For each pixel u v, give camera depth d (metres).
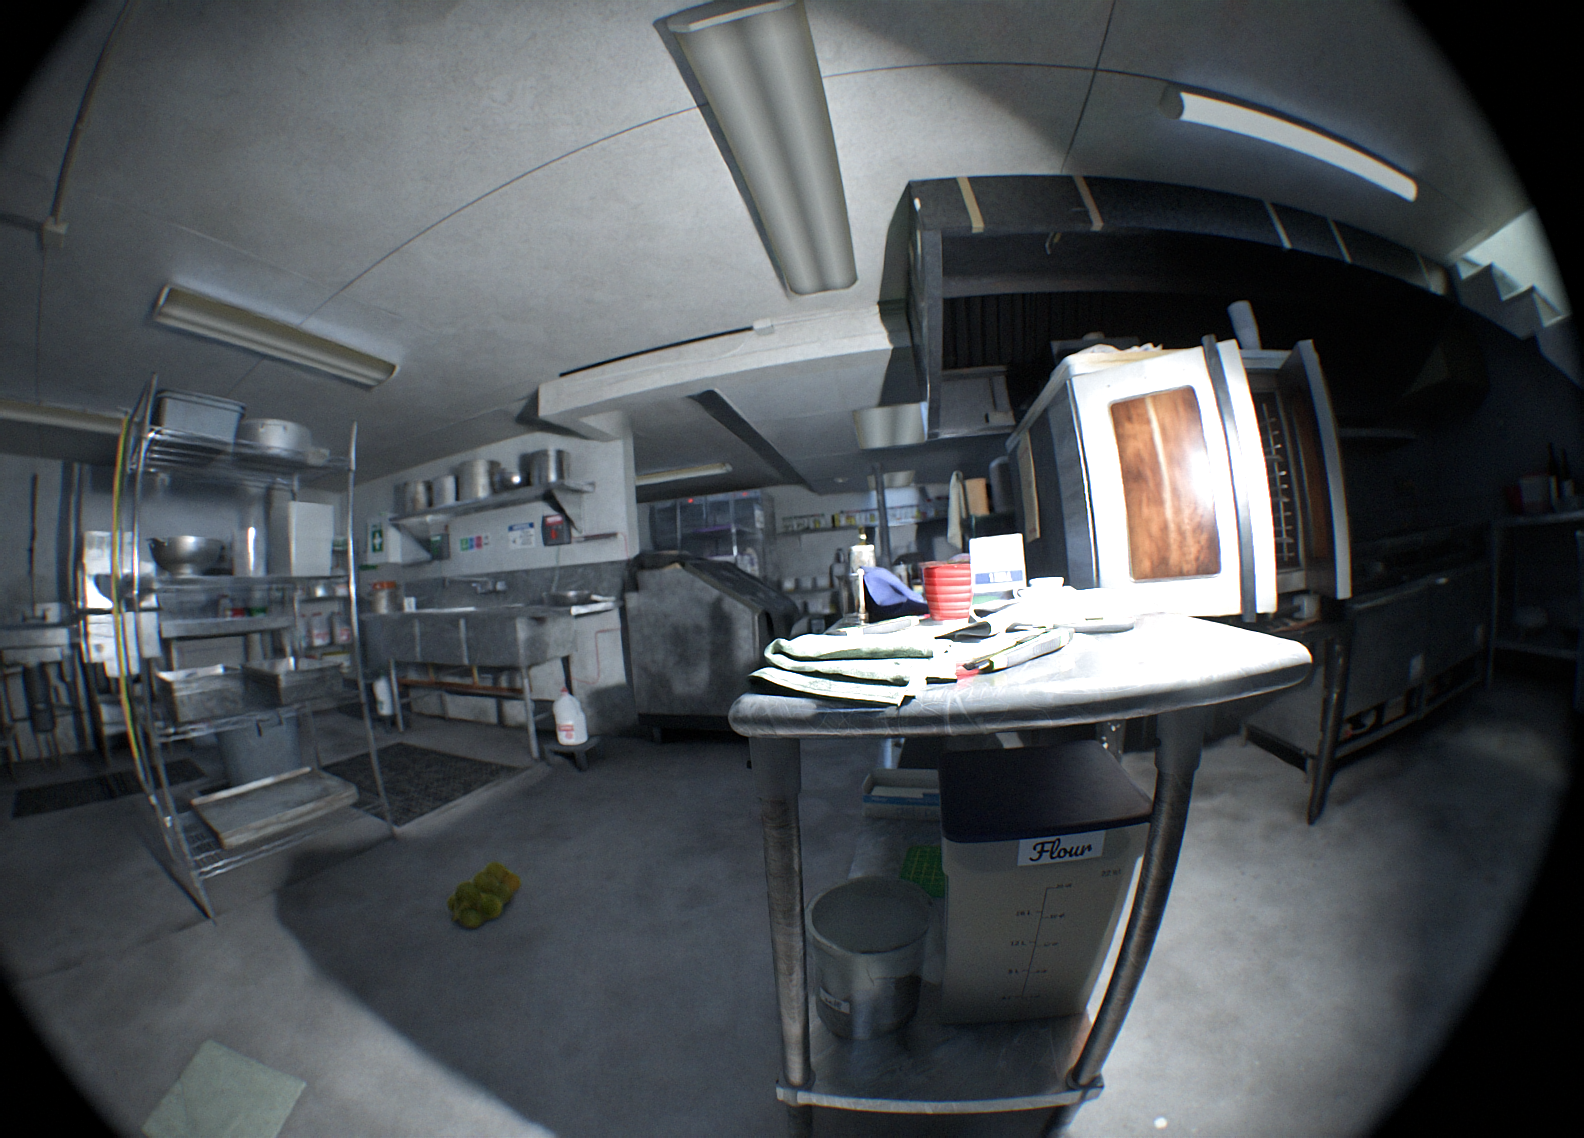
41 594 1.040
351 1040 0.531
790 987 0.455
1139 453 1.002
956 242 1.499
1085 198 1.044
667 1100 0.577
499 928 1.119
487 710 3.458
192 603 2.454
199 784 1.524
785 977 0.458
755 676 0.496
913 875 0.985
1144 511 1.002
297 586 1.725
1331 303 1.146
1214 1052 0.326
